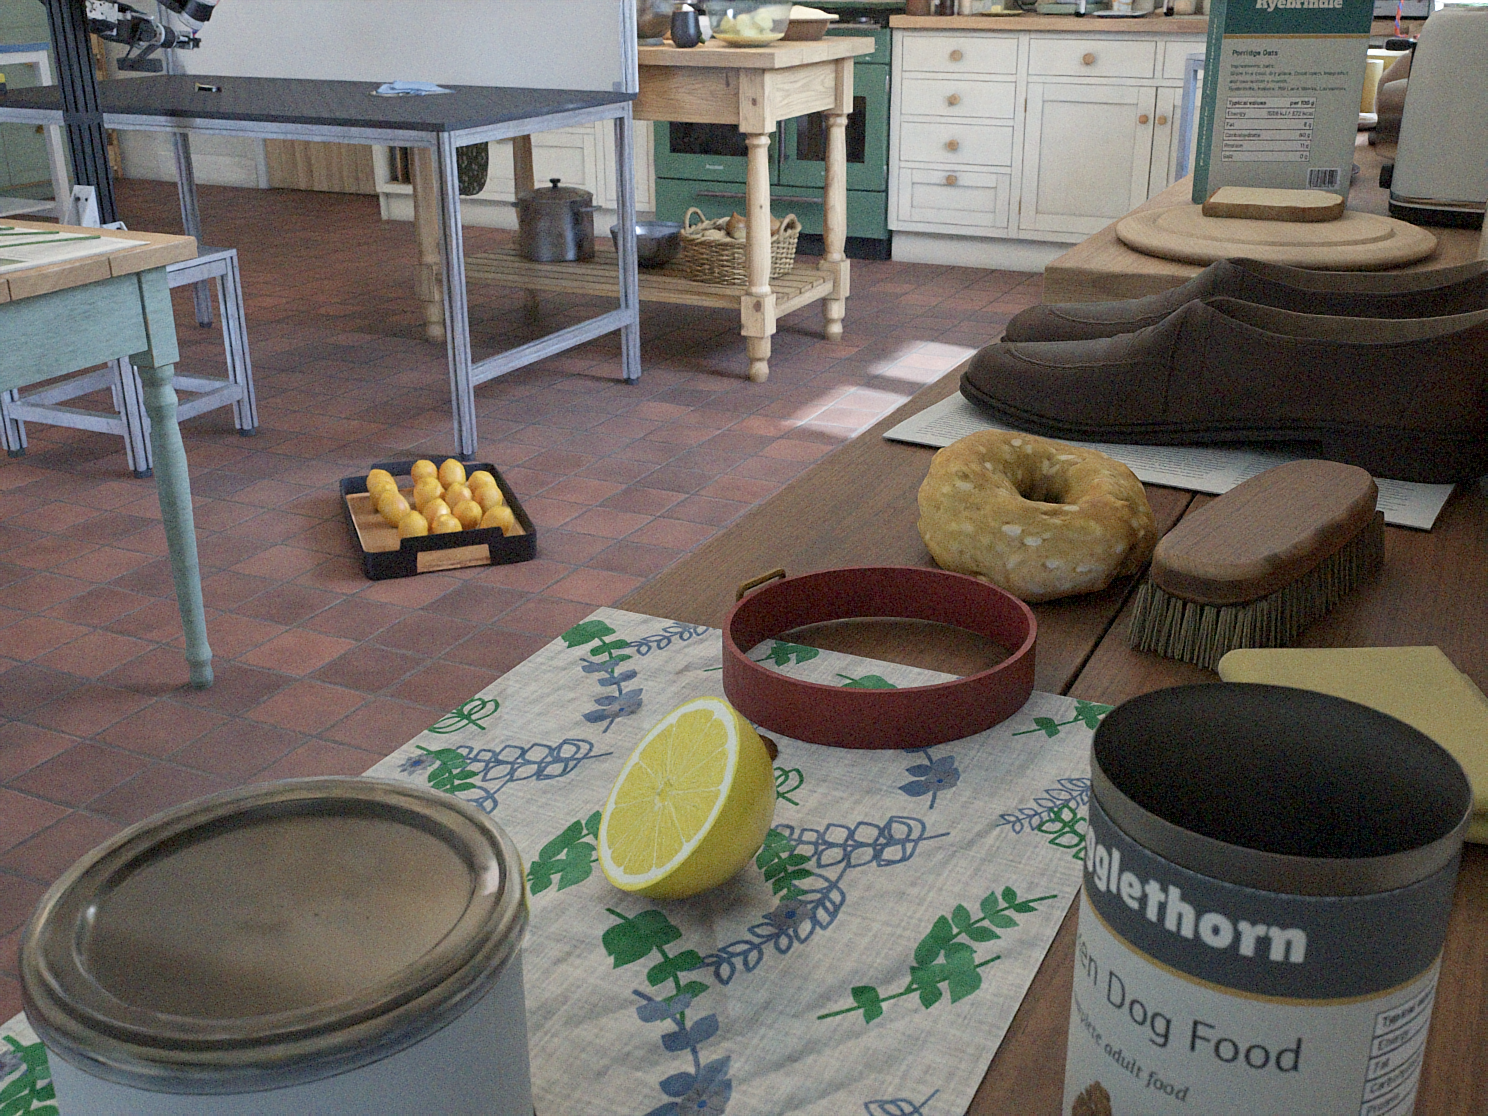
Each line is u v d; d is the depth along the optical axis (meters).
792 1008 0.410
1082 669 0.606
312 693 2.604
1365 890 0.283
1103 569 0.650
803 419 4.082
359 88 4.308
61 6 3.506
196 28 3.494
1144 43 5.385
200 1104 0.289
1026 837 0.487
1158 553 0.608
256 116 3.688
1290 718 0.345
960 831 0.491
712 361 4.654
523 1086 0.343
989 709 0.550
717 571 0.697
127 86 4.418
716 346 4.827
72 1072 0.300
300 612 2.920
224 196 7.786
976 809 0.503
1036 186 5.713
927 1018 0.405
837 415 4.114
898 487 0.803
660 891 0.435
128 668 2.698
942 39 5.684
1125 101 5.477
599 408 4.190
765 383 4.418
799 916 0.448
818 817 0.499
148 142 8.284
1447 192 1.440
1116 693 0.582
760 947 0.435
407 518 3.126
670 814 0.445
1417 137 1.445
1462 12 1.400
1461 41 1.399
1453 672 0.548
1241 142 1.522
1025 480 0.710
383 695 2.595
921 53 5.735
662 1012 0.408
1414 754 0.326
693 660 0.609
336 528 3.340
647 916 0.449
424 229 4.743
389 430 4.012
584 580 3.059
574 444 3.890
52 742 2.449
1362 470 0.692
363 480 3.486
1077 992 0.334
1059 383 0.865
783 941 0.437
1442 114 1.424
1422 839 0.325
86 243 2.305
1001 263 5.920
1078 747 0.541
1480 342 0.767
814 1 6.385
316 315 5.266
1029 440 0.723
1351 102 1.503
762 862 0.475
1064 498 0.702
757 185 4.216
